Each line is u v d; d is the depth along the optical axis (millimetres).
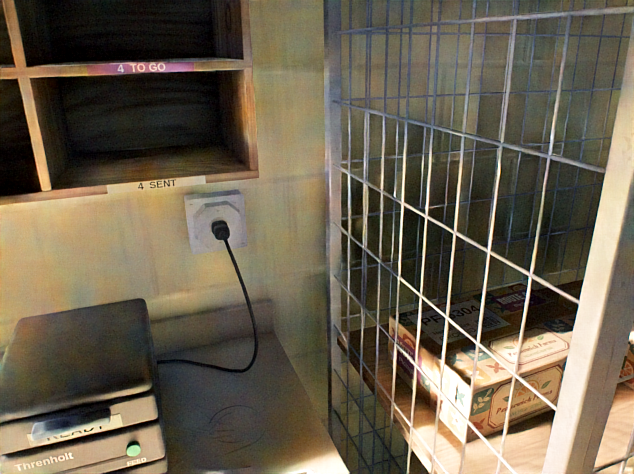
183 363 923
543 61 1055
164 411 799
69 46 732
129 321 750
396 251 1088
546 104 1098
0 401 576
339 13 784
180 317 946
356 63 909
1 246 799
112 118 789
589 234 1297
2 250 801
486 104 1041
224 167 676
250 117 632
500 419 738
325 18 791
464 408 707
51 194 578
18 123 743
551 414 779
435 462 693
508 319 859
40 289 845
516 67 1036
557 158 392
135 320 753
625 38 1115
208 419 781
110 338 706
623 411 781
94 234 846
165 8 761
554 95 1097
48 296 854
